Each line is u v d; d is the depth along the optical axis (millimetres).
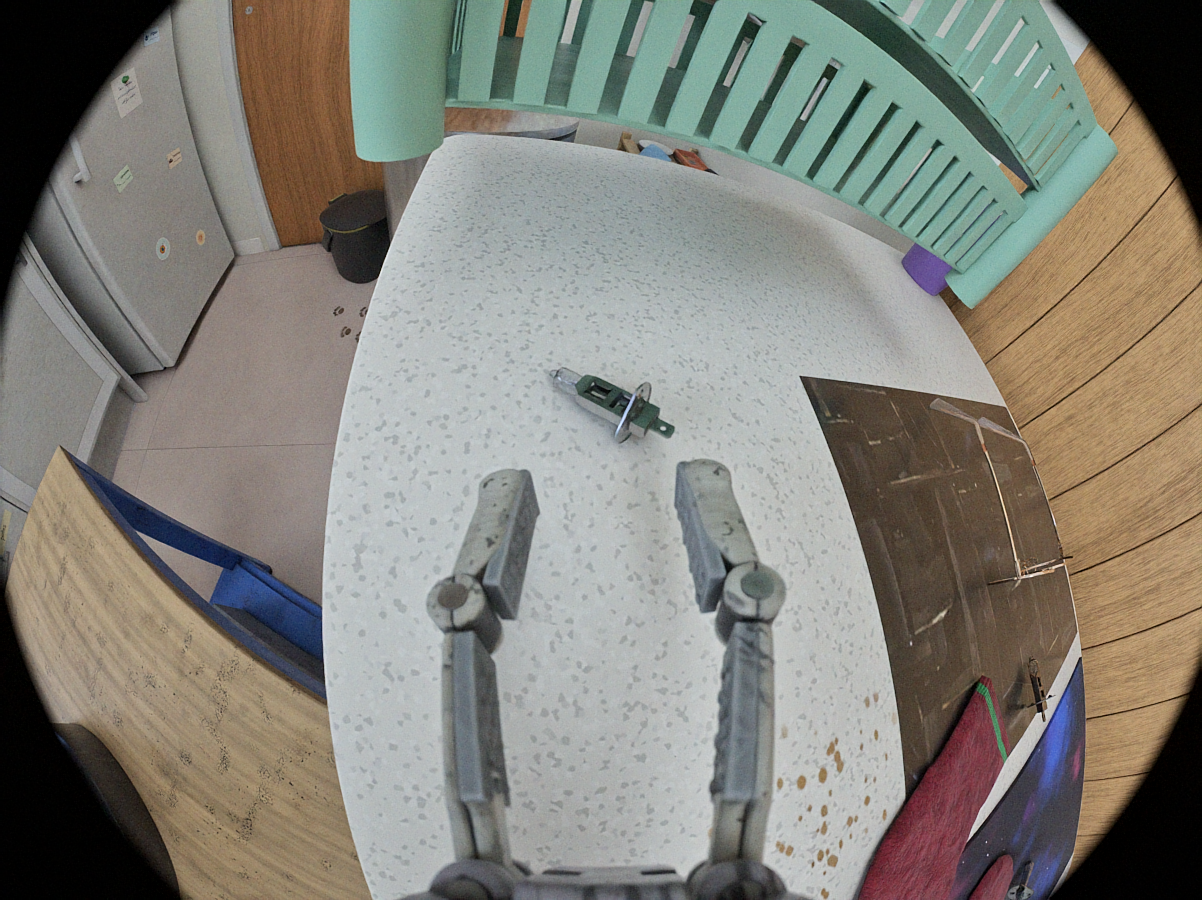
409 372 136
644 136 1033
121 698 101
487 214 193
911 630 141
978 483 213
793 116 92
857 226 593
